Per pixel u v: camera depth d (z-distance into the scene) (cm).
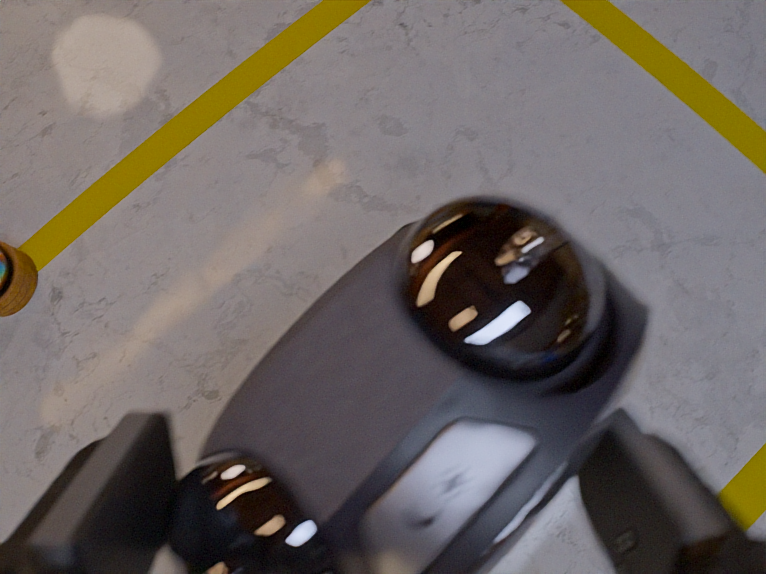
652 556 7.7
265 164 49.1
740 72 48.0
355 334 9.0
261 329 45.5
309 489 8.3
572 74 49.1
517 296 8.7
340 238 46.9
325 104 50.2
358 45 51.5
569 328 8.9
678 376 42.1
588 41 49.9
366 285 9.6
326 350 9.1
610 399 8.7
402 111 49.4
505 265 8.8
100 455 8.8
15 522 43.0
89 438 44.3
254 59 52.0
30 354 46.5
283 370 9.3
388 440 8.1
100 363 45.8
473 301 8.7
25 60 54.4
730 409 41.1
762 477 39.7
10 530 42.9
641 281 44.1
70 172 50.6
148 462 9.4
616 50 49.4
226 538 8.6
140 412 10.1
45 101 52.9
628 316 9.9
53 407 45.2
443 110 49.1
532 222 9.4
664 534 7.4
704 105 47.4
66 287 47.7
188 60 52.6
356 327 9.1
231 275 46.8
